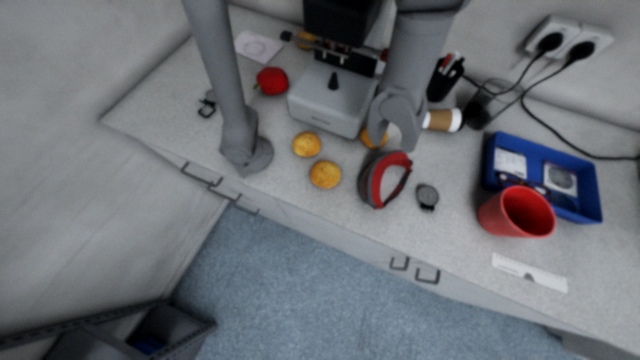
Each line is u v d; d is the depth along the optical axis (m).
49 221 0.568
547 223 0.428
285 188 0.522
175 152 0.549
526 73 0.638
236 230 1.340
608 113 0.643
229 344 1.104
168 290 1.151
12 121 0.448
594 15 0.486
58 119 0.512
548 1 0.496
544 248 0.490
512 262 0.473
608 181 0.570
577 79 0.601
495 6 0.539
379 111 0.324
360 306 1.200
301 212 0.640
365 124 0.613
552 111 0.665
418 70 0.264
